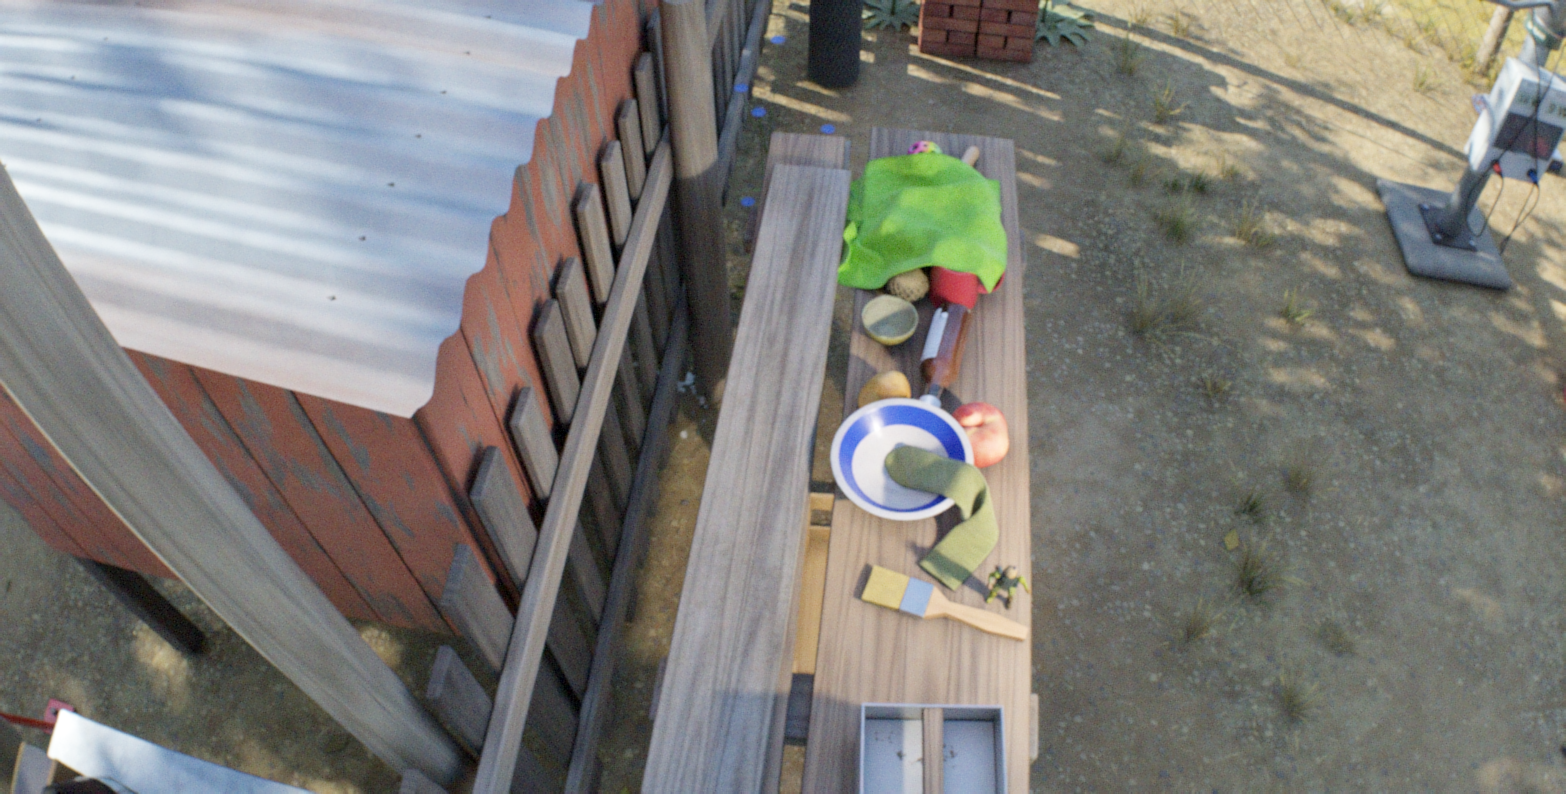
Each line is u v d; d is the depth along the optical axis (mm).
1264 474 2285
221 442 1103
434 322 886
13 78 926
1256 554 2153
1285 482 2270
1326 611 2058
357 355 838
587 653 1667
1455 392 2433
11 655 1939
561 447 1530
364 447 1062
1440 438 2340
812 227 1661
